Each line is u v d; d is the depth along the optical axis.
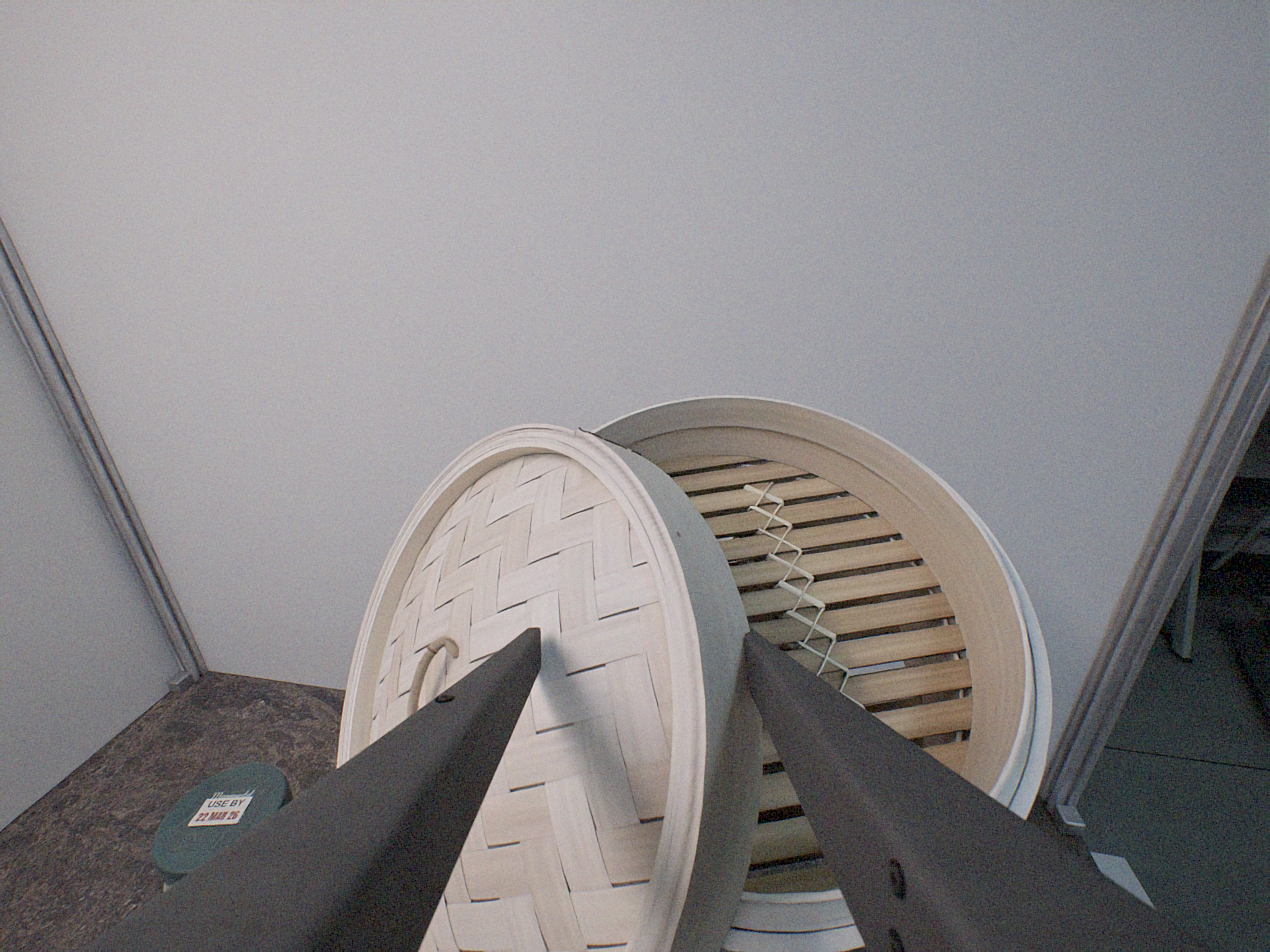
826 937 0.140
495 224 0.439
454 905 0.161
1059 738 0.540
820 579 0.290
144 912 0.053
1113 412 0.411
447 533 0.230
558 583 0.170
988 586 0.198
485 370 0.494
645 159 0.400
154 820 0.571
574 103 0.394
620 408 0.484
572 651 0.157
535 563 0.178
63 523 0.601
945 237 0.385
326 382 0.531
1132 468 0.425
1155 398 0.402
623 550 0.165
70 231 0.515
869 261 0.400
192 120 0.451
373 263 0.472
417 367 0.505
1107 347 0.395
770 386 0.451
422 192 0.440
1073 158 0.355
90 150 0.479
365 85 0.416
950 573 0.224
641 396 0.476
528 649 0.141
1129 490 0.432
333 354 0.516
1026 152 0.358
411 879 0.068
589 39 0.377
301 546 0.628
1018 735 0.157
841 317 0.419
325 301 0.495
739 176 0.393
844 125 0.370
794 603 0.232
